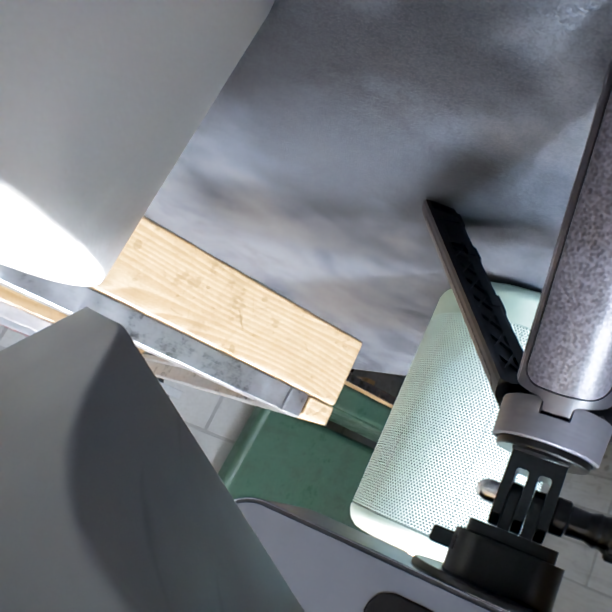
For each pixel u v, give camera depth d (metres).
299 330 0.503
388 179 0.247
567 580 3.079
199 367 0.455
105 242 0.132
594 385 0.150
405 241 0.298
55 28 0.098
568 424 0.155
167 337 0.442
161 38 0.119
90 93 0.108
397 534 0.255
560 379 0.152
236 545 0.063
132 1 0.109
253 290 0.479
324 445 2.234
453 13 0.154
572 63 0.154
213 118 0.256
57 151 0.106
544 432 0.156
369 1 0.161
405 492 0.261
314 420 0.513
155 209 0.409
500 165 0.208
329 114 0.219
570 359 0.150
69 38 0.101
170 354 0.443
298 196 0.298
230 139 0.268
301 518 0.159
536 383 0.157
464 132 0.198
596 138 0.138
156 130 0.131
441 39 0.164
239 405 2.368
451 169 0.222
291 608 0.077
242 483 2.084
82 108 0.107
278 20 0.182
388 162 0.234
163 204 0.392
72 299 0.406
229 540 0.061
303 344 0.505
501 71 0.166
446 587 0.142
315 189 0.283
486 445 0.259
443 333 0.293
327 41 0.182
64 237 0.117
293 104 0.222
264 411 2.107
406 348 0.501
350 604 0.146
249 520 0.163
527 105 0.175
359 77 0.193
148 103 0.123
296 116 0.229
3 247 0.153
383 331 0.478
